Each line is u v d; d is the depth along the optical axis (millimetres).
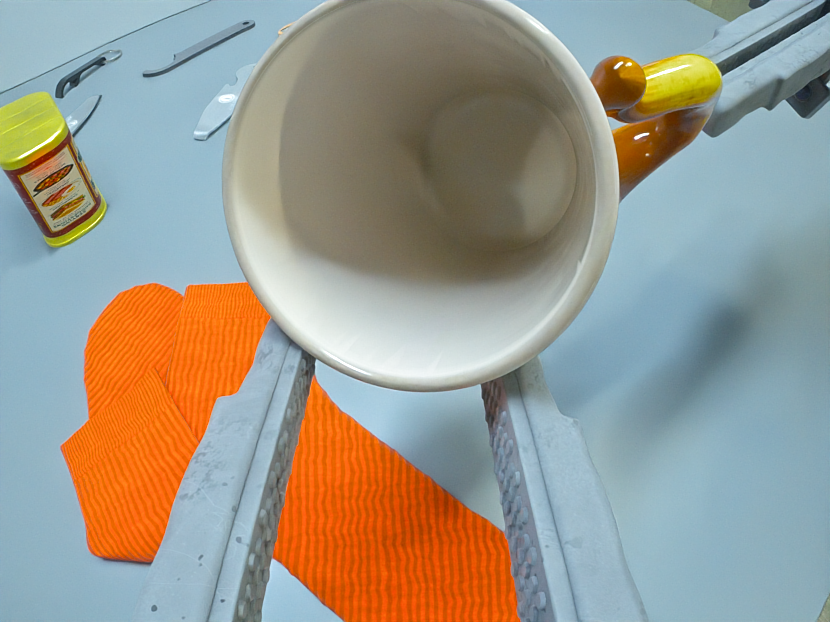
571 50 509
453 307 140
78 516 221
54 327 285
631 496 244
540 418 99
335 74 114
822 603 207
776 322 311
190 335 277
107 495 217
